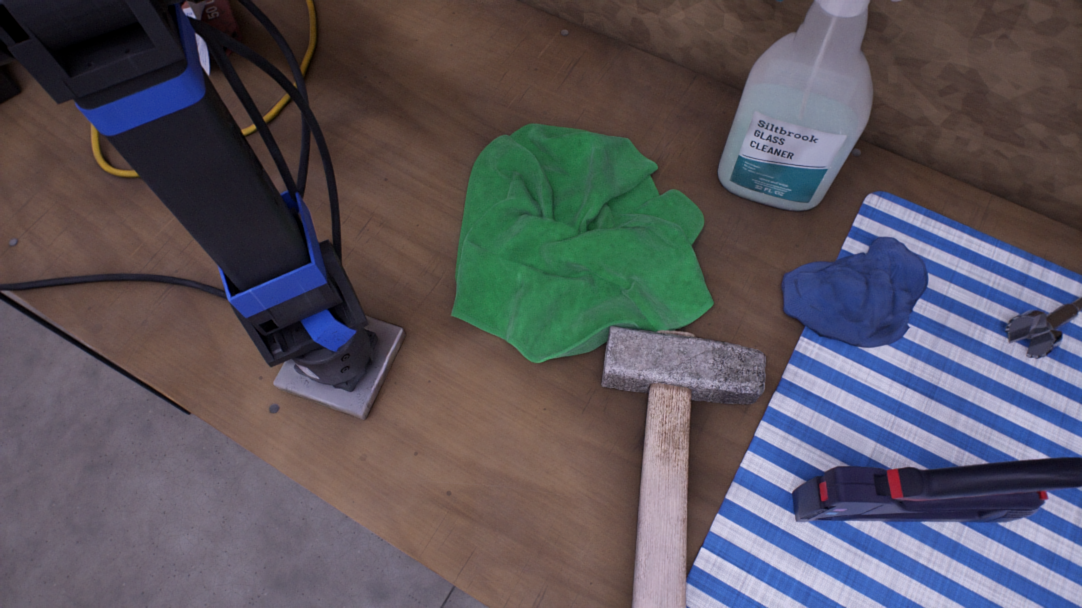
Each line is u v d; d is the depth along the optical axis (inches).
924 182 26.57
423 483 22.18
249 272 17.55
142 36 11.67
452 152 27.73
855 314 23.83
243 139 15.58
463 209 26.57
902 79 24.69
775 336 24.02
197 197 14.80
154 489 57.81
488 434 22.80
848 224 25.86
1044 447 22.05
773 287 24.82
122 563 55.32
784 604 20.31
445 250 25.82
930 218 25.78
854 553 20.85
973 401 22.76
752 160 24.23
